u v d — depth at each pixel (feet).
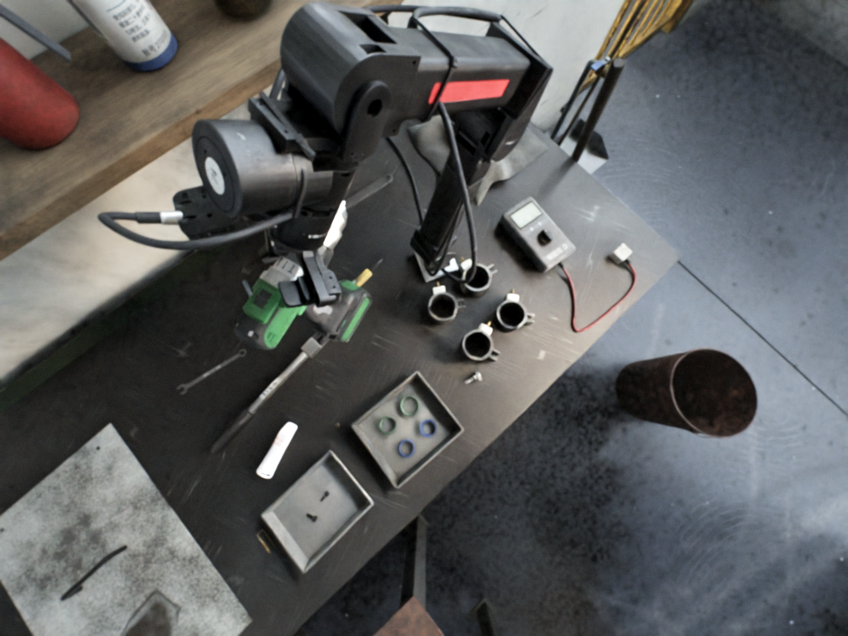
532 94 1.167
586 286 2.476
